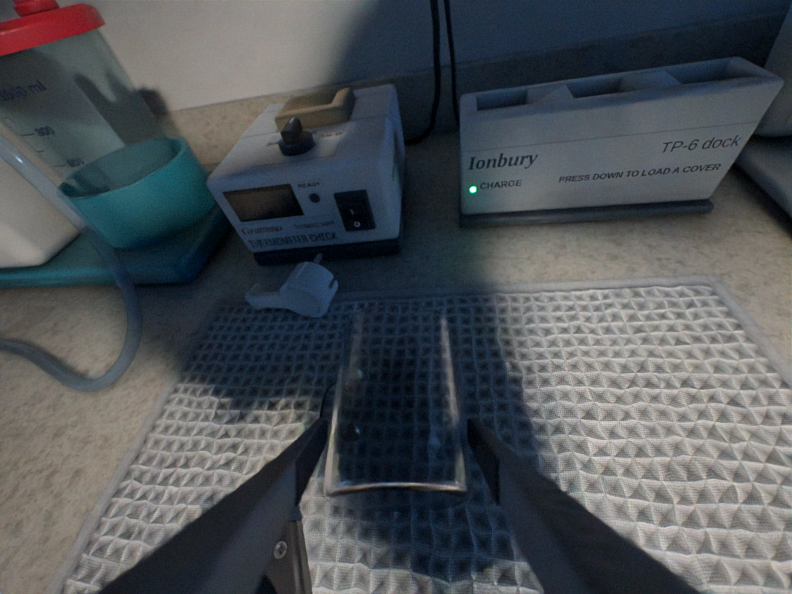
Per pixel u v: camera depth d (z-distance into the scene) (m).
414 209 0.333
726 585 0.126
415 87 0.400
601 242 0.260
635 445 0.162
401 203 0.310
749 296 0.208
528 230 0.283
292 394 0.213
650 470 0.155
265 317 0.262
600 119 0.219
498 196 0.272
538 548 0.073
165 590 0.052
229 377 0.230
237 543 0.065
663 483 0.150
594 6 0.349
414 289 0.256
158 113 0.461
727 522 0.138
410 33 0.380
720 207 0.264
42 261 0.313
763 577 0.126
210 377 0.232
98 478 0.199
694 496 0.145
